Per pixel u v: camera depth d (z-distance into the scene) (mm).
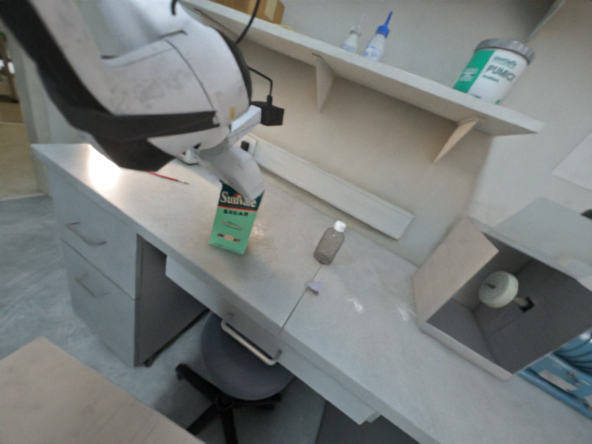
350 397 440
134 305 715
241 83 233
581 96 582
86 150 697
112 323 842
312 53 614
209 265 491
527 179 676
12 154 1881
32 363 315
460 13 625
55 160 599
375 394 386
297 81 860
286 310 466
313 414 1105
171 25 211
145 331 840
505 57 487
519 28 589
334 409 941
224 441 910
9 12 116
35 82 1295
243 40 896
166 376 1017
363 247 841
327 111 850
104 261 704
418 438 375
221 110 235
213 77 214
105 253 683
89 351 991
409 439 470
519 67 493
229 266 510
